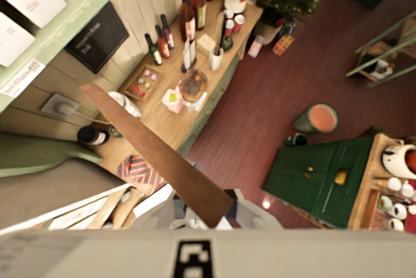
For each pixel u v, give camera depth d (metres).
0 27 0.169
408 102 1.739
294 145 1.345
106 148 0.544
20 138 0.351
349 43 1.838
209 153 1.432
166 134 0.572
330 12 1.911
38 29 0.204
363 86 1.730
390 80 1.779
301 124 1.358
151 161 0.075
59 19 0.210
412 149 0.577
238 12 0.673
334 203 0.682
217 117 1.510
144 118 0.577
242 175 1.418
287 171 1.130
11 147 0.300
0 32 0.171
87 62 0.419
